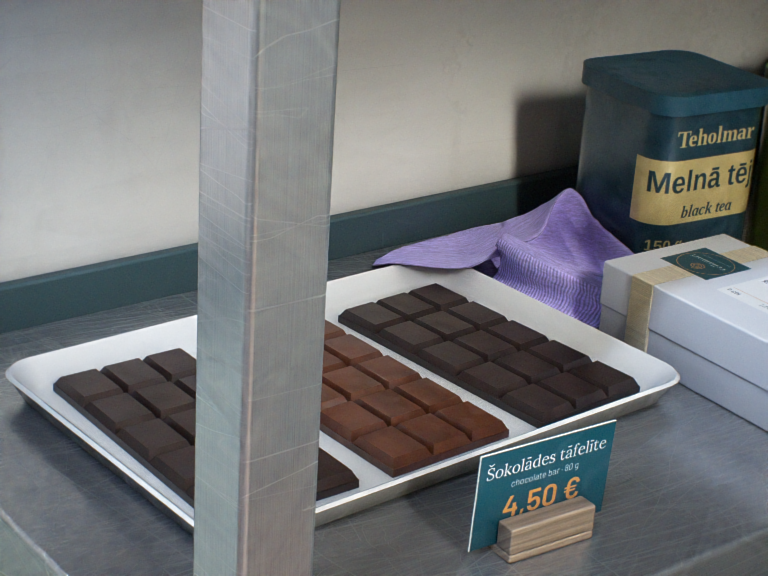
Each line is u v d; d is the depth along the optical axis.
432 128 0.984
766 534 0.705
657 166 0.907
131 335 0.814
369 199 0.973
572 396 0.789
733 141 0.923
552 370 0.816
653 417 0.796
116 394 0.767
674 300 0.823
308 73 0.466
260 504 0.513
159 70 0.853
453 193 1.005
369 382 0.790
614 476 0.739
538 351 0.834
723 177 0.929
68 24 0.812
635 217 0.924
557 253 0.977
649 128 0.903
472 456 0.720
